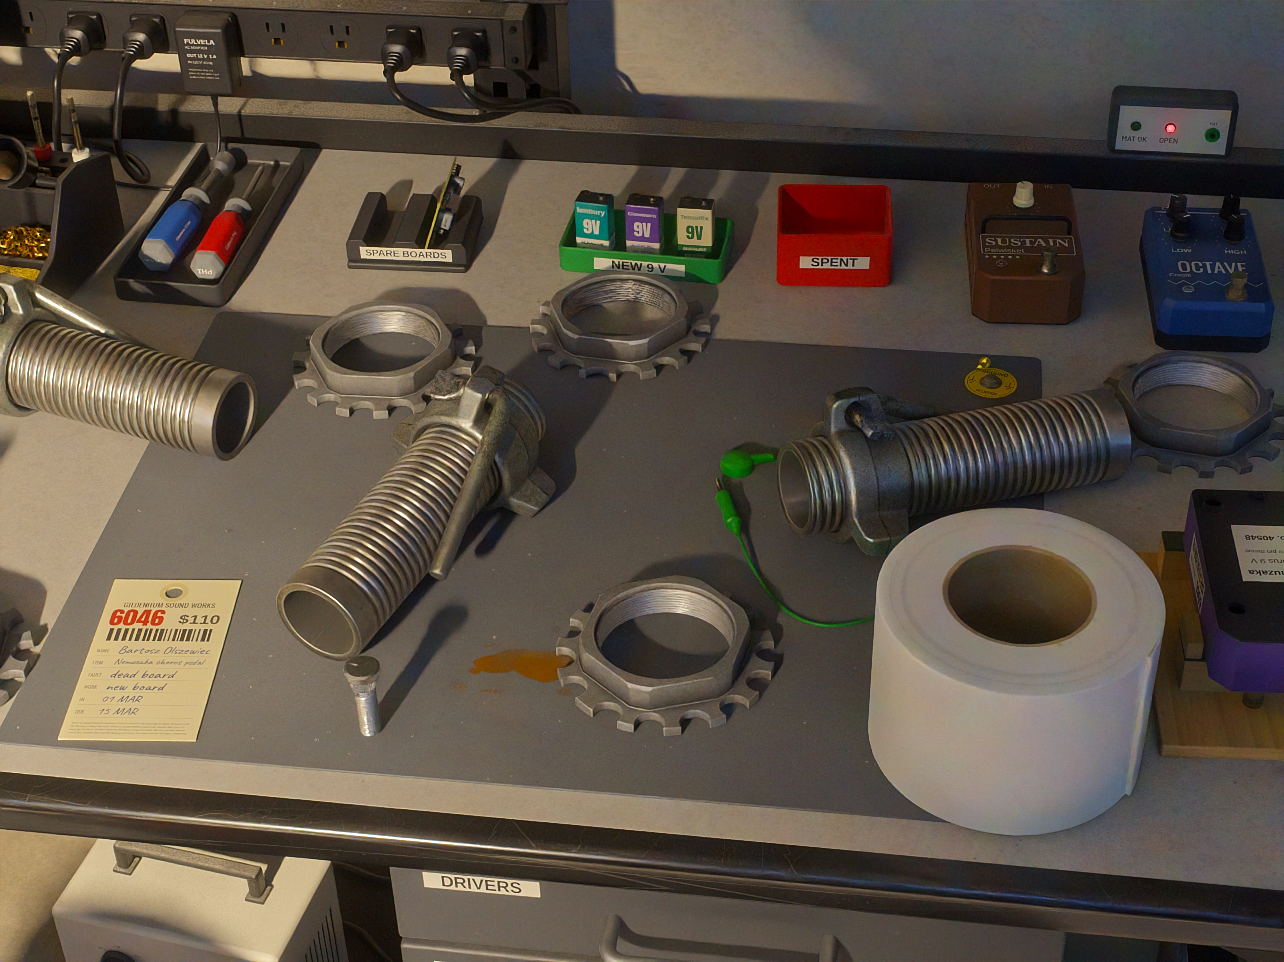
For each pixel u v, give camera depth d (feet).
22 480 4.708
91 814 3.946
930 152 5.572
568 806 3.901
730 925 4.132
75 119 5.271
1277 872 3.738
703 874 3.801
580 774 3.955
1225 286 4.942
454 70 5.356
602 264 5.284
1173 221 5.165
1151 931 3.722
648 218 5.272
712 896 3.836
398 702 4.117
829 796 3.896
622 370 4.951
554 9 5.577
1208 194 5.530
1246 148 5.516
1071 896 3.717
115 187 5.418
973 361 4.967
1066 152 5.523
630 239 5.321
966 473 4.387
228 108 5.820
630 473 4.665
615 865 3.821
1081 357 4.981
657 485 4.629
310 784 3.961
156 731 4.065
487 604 4.336
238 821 3.909
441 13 5.468
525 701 4.111
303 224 5.535
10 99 5.892
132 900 6.035
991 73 6.002
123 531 4.549
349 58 5.579
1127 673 3.642
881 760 3.925
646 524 4.525
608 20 6.074
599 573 4.403
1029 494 4.505
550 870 3.853
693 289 5.248
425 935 4.285
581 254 5.280
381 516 4.243
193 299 5.224
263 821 3.903
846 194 5.347
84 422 4.773
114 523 4.571
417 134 5.764
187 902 6.024
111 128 5.894
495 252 5.405
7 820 3.989
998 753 3.691
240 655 4.233
